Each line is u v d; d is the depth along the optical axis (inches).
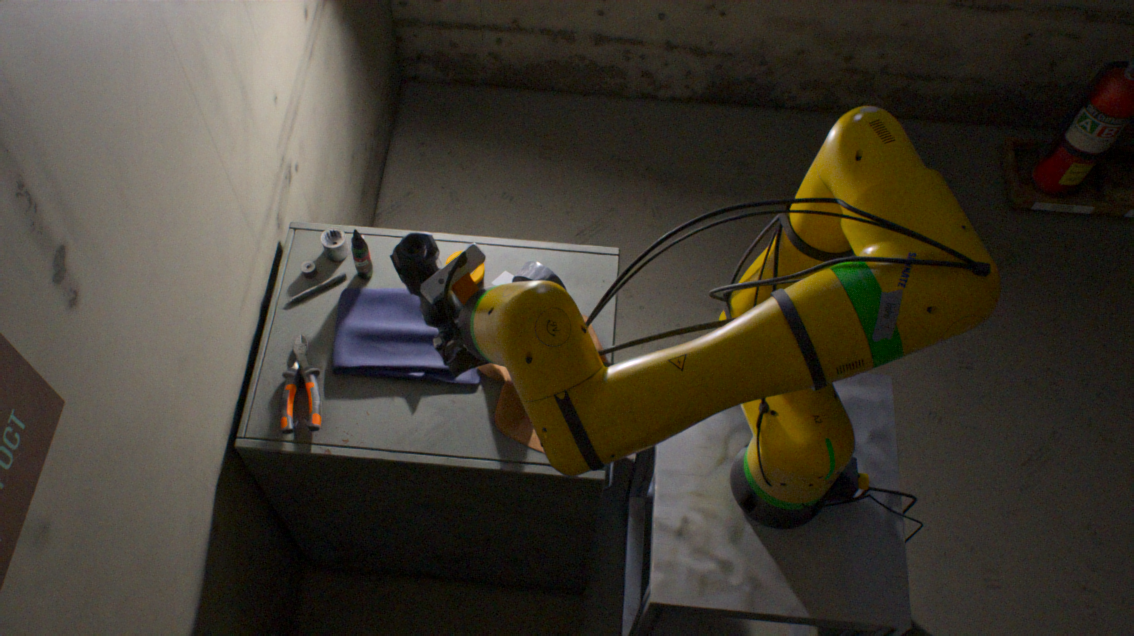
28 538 43.42
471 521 76.04
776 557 62.78
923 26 105.26
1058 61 107.76
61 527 46.24
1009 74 110.00
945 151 115.17
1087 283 107.03
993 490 95.98
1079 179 108.99
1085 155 105.40
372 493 72.51
